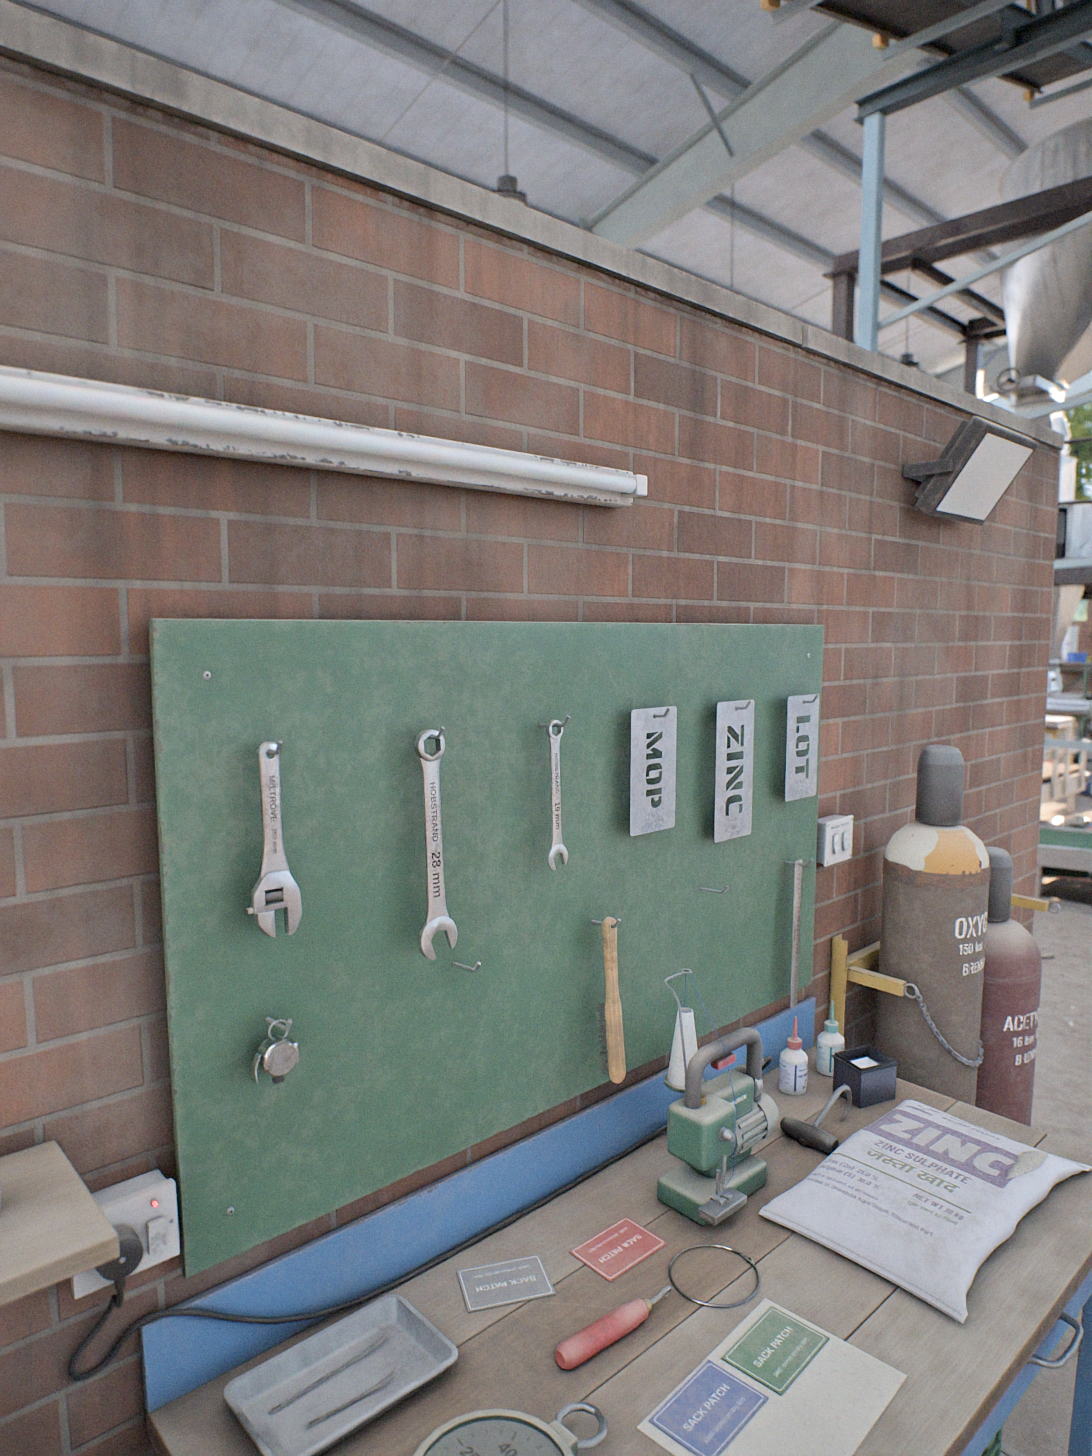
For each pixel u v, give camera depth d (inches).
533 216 53.30
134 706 40.83
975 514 91.14
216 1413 43.19
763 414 71.03
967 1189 56.98
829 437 77.67
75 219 37.54
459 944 52.97
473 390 52.11
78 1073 40.33
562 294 56.08
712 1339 48.12
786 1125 67.69
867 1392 44.47
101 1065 40.99
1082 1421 64.64
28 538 37.39
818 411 76.23
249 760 43.42
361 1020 48.81
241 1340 46.12
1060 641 334.29
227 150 41.55
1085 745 226.69
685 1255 54.82
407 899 50.24
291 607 45.61
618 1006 59.53
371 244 46.97
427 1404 43.91
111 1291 41.98
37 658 37.98
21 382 34.18
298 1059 44.51
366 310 47.09
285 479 44.85
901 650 89.31
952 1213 54.62
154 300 39.97
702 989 69.34
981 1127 68.92
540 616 56.93
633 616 62.70
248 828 43.64
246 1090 44.58
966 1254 51.44
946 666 96.44
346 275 46.16
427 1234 53.91
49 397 34.85
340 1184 48.68
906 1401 43.94
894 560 86.99
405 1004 50.69
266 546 44.46
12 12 34.78
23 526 37.23
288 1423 42.63
